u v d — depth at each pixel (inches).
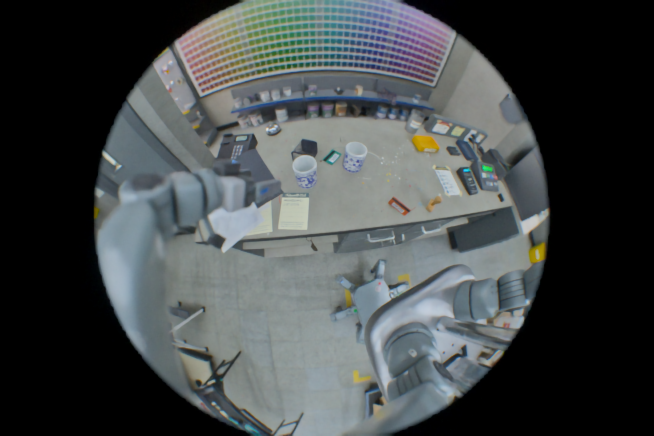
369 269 51.81
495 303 8.06
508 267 46.20
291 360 38.87
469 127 25.17
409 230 28.49
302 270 51.94
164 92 9.80
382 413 2.73
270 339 41.89
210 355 35.84
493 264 48.40
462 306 11.38
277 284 49.89
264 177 23.49
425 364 5.86
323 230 20.11
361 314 37.05
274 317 45.25
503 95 26.59
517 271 6.85
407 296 14.47
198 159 20.81
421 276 49.85
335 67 58.05
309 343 41.76
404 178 23.46
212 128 79.11
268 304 47.01
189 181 5.36
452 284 13.78
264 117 79.08
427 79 57.97
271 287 49.42
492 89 31.70
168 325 2.07
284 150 25.80
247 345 40.26
